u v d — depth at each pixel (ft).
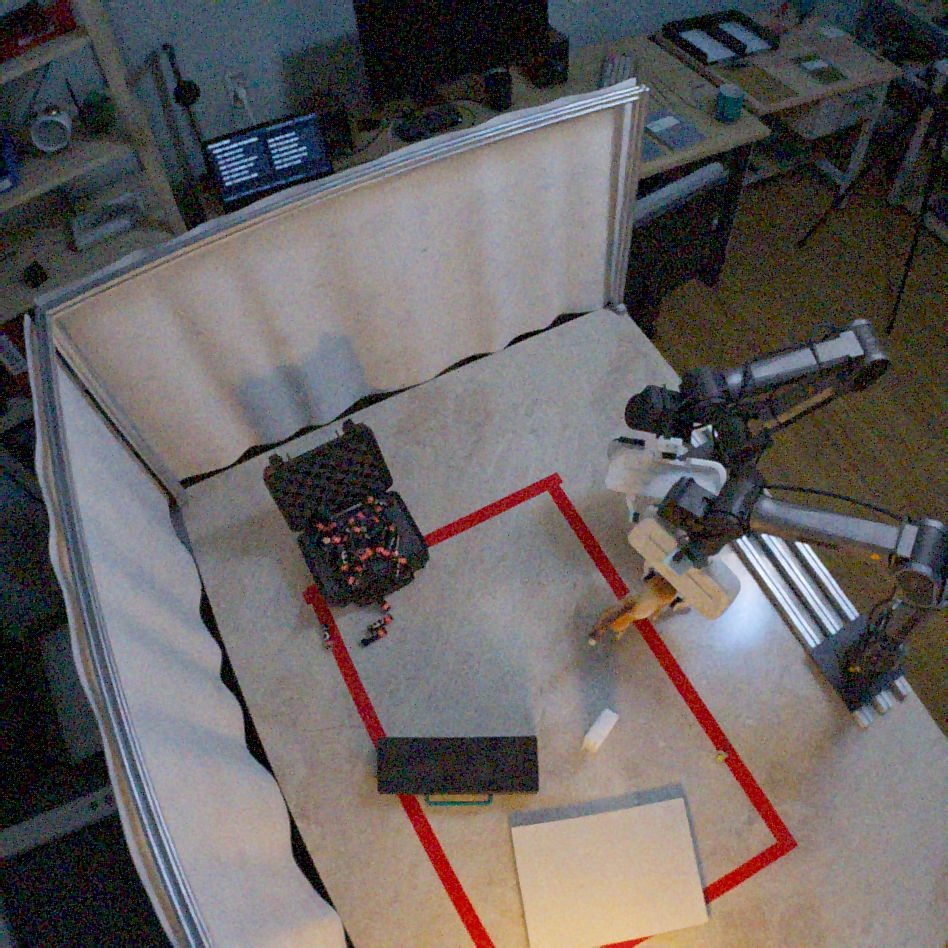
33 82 5.127
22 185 4.813
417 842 3.530
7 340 5.721
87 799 3.144
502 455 4.823
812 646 4.015
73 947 2.764
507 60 6.363
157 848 1.887
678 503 3.495
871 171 10.363
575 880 3.381
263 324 4.058
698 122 6.951
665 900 3.304
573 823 3.550
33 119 4.652
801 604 4.227
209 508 4.623
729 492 3.359
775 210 9.789
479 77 7.425
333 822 3.578
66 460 2.651
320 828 3.557
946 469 7.525
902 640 3.348
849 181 9.354
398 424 4.962
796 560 4.383
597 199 4.581
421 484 4.714
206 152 5.832
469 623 4.214
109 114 5.032
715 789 3.657
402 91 6.085
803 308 8.795
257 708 3.920
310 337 4.333
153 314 3.607
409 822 3.589
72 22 4.282
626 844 3.479
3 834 2.989
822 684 3.951
